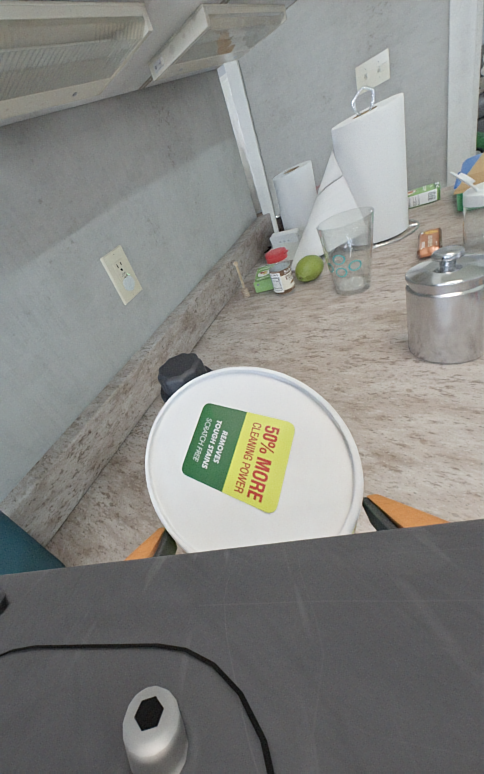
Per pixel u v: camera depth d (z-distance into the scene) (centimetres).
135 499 45.0
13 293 46.8
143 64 54.1
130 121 63.9
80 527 45.9
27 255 48.3
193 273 80.5
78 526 46.3
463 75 116.0
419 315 36.8
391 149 59.3
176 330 68.0
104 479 51.8
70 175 53.8
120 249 61.5
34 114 47.7
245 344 63.4
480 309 33.1
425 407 34.9
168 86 72.5
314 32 132.9
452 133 126.4
